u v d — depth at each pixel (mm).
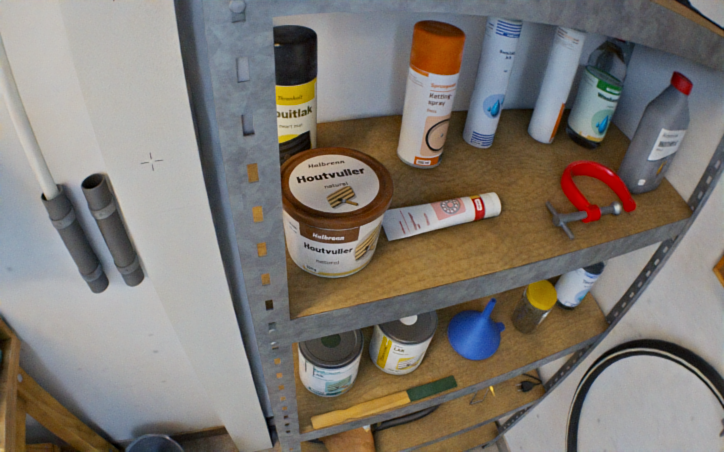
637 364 796
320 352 699
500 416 1122
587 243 502
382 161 595
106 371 1071
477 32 598
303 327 450
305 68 435
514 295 913
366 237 426
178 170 558
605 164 622
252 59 223
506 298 908
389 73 633
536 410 1258
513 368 798
